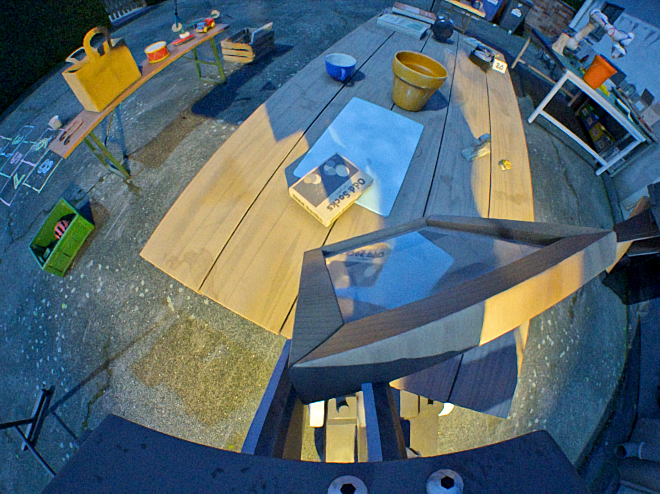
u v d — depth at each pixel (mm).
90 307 986
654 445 576
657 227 114
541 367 1047
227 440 852
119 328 974
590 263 66
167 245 396
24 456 569
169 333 1002
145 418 833
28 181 1247
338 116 541
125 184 1282
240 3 2737
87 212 1189
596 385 992
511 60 2816
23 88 1828
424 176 497
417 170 502
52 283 994
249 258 401
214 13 2330
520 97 2207
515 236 120
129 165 1340
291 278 394
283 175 468
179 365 954
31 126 1524
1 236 1040
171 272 379
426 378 348
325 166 441
